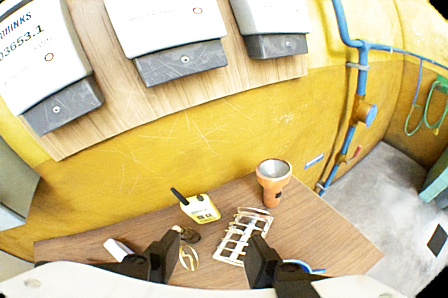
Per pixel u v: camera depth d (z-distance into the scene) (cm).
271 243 29.7
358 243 21.9
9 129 16.3
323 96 42.2
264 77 29.4
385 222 66.2
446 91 33.5
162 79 19.4
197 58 19.2
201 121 32.3
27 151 20.2
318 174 79.1
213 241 33.2
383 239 56.1
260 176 27.7
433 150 66.1
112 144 27.8
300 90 37.2
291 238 29.5
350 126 50.9
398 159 103.6
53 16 7.3
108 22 14.3
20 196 15.5
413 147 91.3
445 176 36.9
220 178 45.5
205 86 26.5
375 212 77.2
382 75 53.9
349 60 37.6
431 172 63.7
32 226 28.9
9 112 15.0
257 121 37.9
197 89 26.3
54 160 24.0
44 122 15.6
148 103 24.6
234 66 25.9
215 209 35.0
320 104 43.7
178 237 9.0
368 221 74.3
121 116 24.1
